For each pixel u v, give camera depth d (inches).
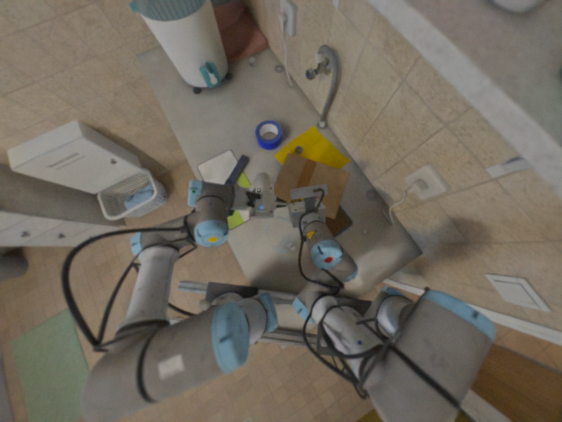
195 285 23.73
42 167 38.35
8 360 52.73
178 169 67.38
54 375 51.69
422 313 9.13
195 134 30.48
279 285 24.86
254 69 33.80
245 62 34.20
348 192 28.05
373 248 26.04
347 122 26.19
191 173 66.97
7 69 28.13
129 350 7.89
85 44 30.27
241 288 23.43
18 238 41.45
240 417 49.67
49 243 48.30
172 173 66.97
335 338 11.73
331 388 51.29
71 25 27.81
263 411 50.01
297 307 14.94
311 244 14.15
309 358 53.05
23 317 55.48
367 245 26.14
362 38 17.65
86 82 34.44
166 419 49.53
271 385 51.46
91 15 28.01
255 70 33.74
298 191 16.22
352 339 10.79
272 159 29.38
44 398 50.36
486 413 37.61
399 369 8.23
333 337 11.94
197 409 50.09
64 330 54.46
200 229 12.43
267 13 30.03
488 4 6.69
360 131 24.73
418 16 6.62
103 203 54.79
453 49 6.24
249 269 25.36
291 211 18.25
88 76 33.87
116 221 59.09
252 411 50.00
